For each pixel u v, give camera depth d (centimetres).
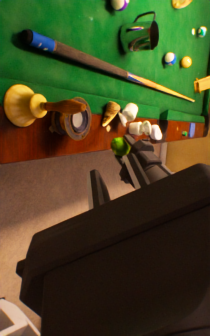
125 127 88.3
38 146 55.5
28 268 11.1
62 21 61.6
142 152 57.1
